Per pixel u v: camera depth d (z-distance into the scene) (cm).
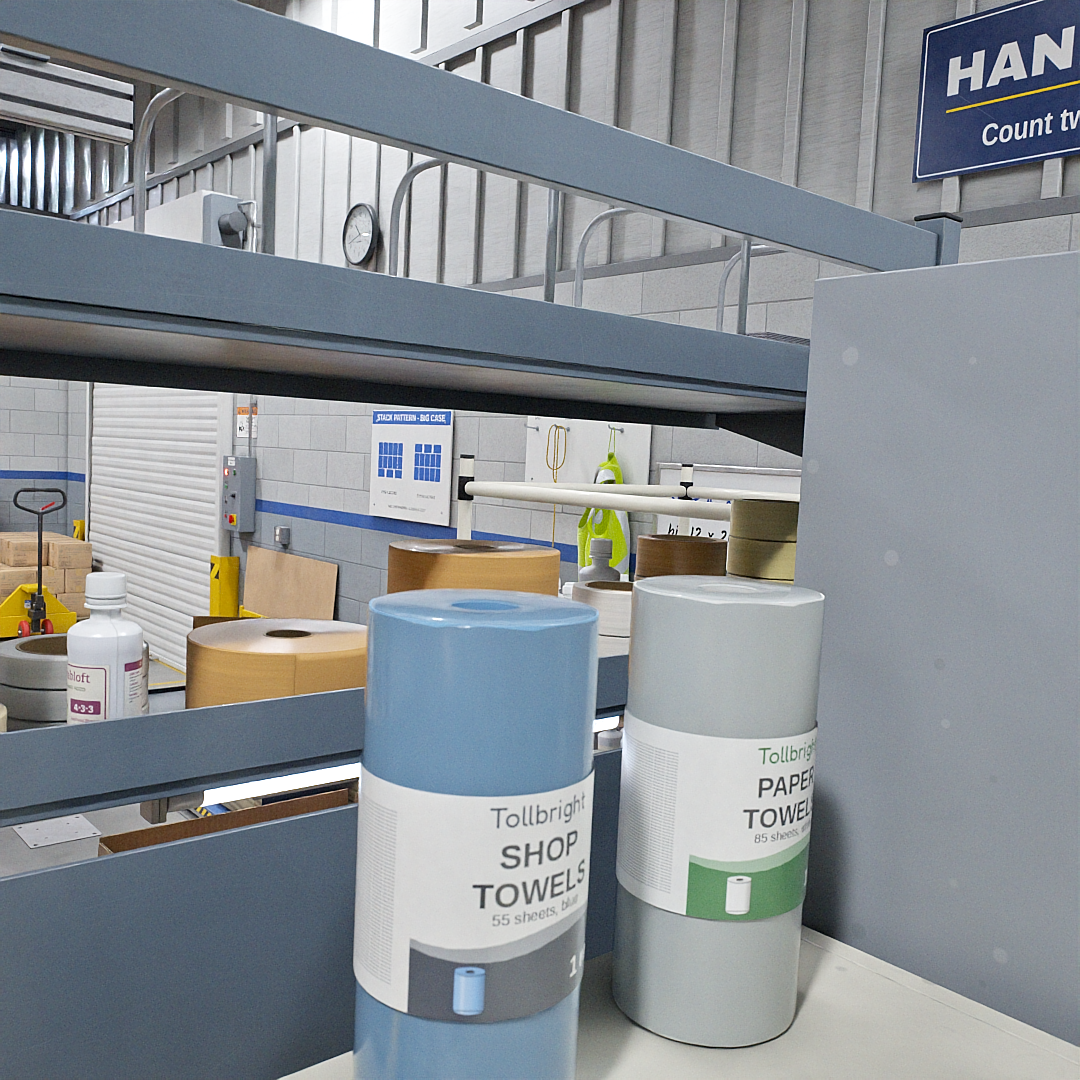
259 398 665.9
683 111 398.0
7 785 66.0
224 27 67.0
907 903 79.7
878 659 81.2
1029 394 72.0
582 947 55.3
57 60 815.8
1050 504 71.1
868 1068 63.3
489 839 50.2
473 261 495.0
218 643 86.5
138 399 815.7
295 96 70.6
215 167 715.8
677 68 399.8
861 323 81.7
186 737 73.4
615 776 98.8
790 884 65.0
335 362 89.4
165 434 775.2
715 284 384.1
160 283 69.2
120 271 67.5
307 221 620.3
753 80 373.0
